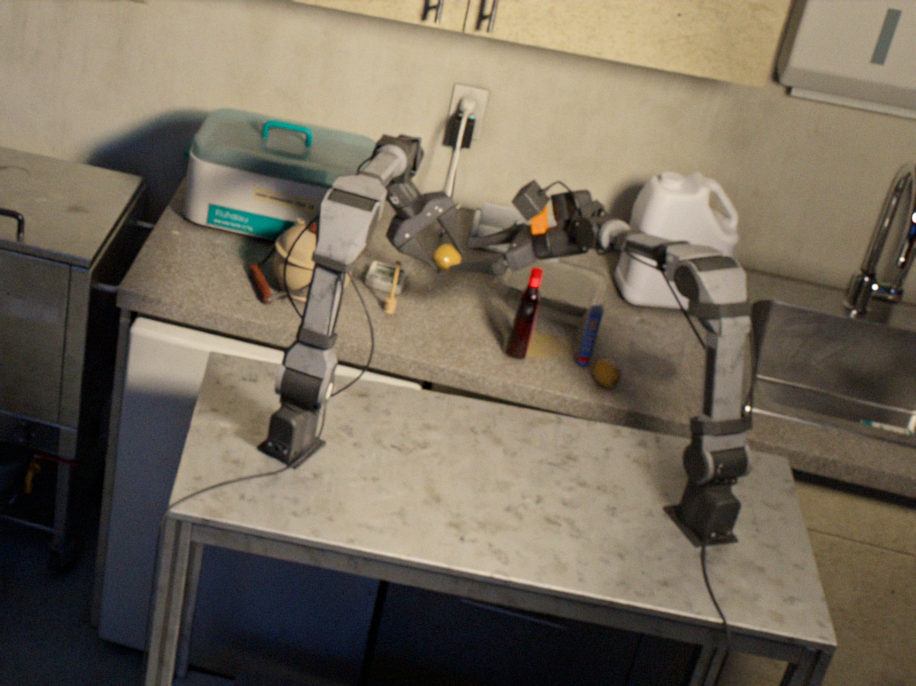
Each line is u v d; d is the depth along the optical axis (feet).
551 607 7.794
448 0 9.381
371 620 10.373
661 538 8.098
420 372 9.468
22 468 12.250
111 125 11.765
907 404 10.247
